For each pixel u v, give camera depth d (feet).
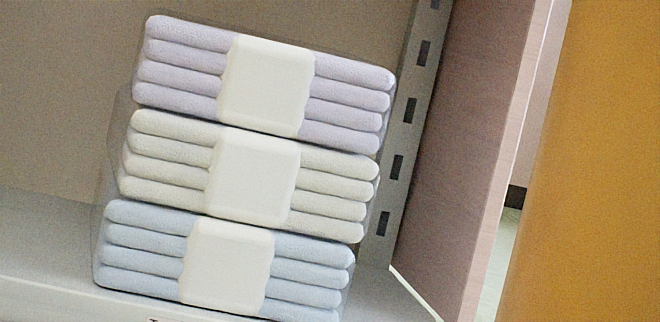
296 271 2.862
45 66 3.689
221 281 2.826
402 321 3.214
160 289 2.811
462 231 3.294
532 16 3.124
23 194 3.643
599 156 0.795
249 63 2.797
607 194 0.787
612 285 0.777
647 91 0.775
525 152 15.199
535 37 3.131
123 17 3.709
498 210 3.171
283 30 3.791
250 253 2.830
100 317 2.690
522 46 3.139
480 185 3.231
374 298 3.410
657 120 0.768
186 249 2.810
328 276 2.878
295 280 2.876
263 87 2.808
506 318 0.857
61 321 2.677
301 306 2.885
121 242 2.786
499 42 3.323
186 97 2.798
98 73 3.717
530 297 0.829
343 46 3.827
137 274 2.806
